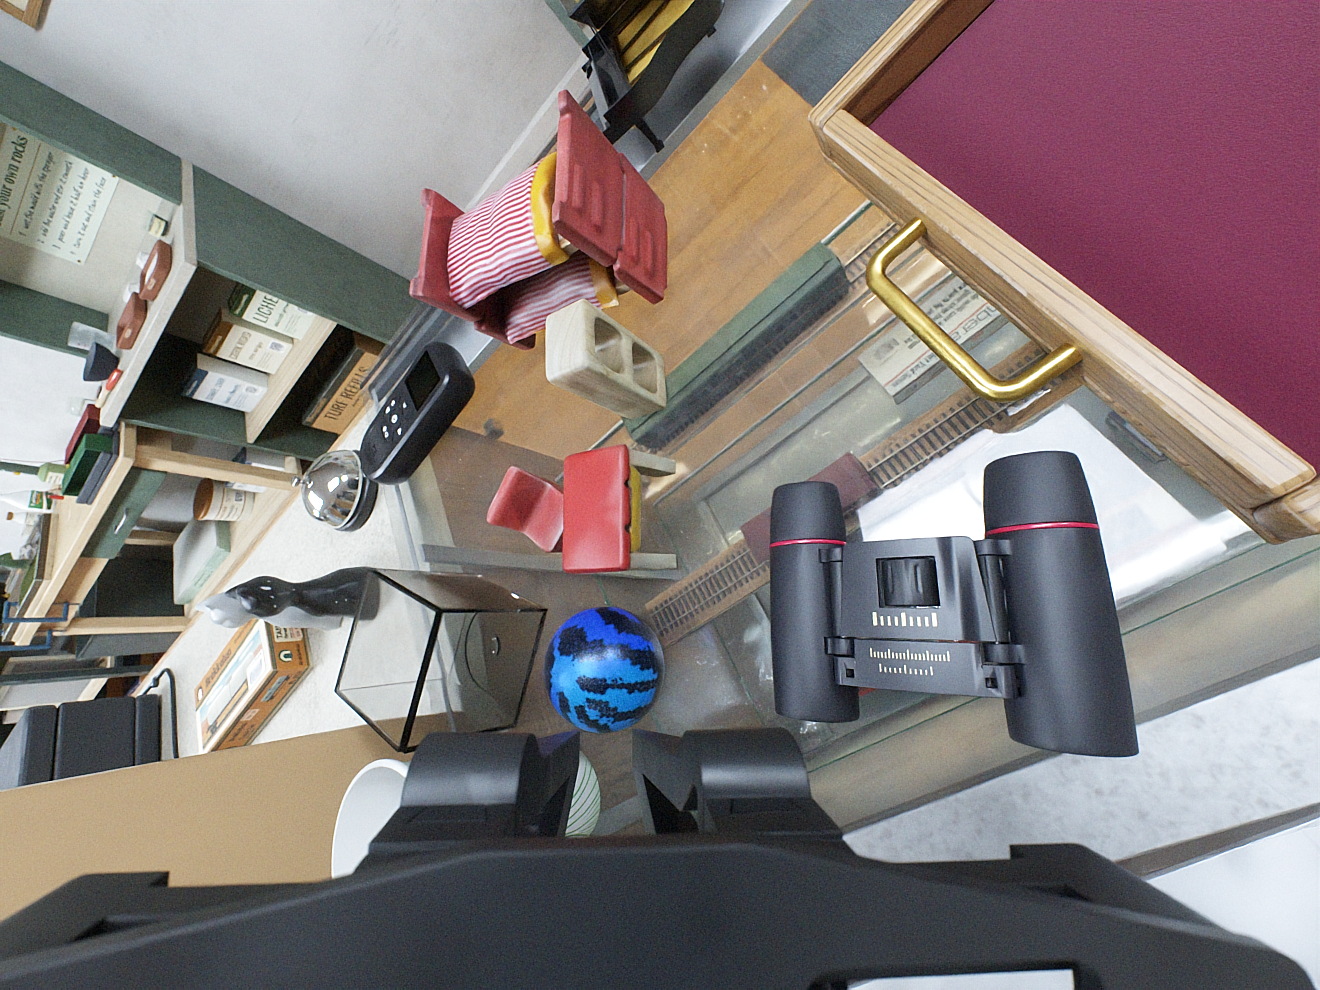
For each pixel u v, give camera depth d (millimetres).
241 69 1523
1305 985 57
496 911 53
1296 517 143
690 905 54
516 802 90
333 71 1606
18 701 2640
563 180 253
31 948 58
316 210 1889
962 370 201
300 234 1838
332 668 528
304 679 556
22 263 1661
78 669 2588
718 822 83
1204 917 64
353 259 1995
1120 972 56
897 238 223
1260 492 148
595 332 279
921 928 55
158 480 1840
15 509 2367
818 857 55
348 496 513
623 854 54
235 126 1618
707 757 96
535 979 52
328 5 1489
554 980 52
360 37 1569
